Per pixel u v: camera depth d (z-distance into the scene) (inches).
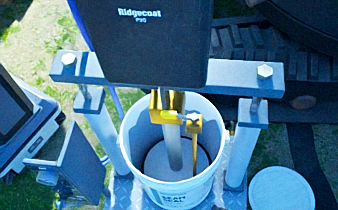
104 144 39.08
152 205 46.25
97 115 33.50
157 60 20.68
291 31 56.40
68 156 32.54
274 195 62.13
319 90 63.30
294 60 57.10
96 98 32.47
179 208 43.98
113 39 19.57
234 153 37.07
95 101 32.28
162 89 26.68
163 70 21.47
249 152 35.73
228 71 26.11
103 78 26.82
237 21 71.33
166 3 16.67
